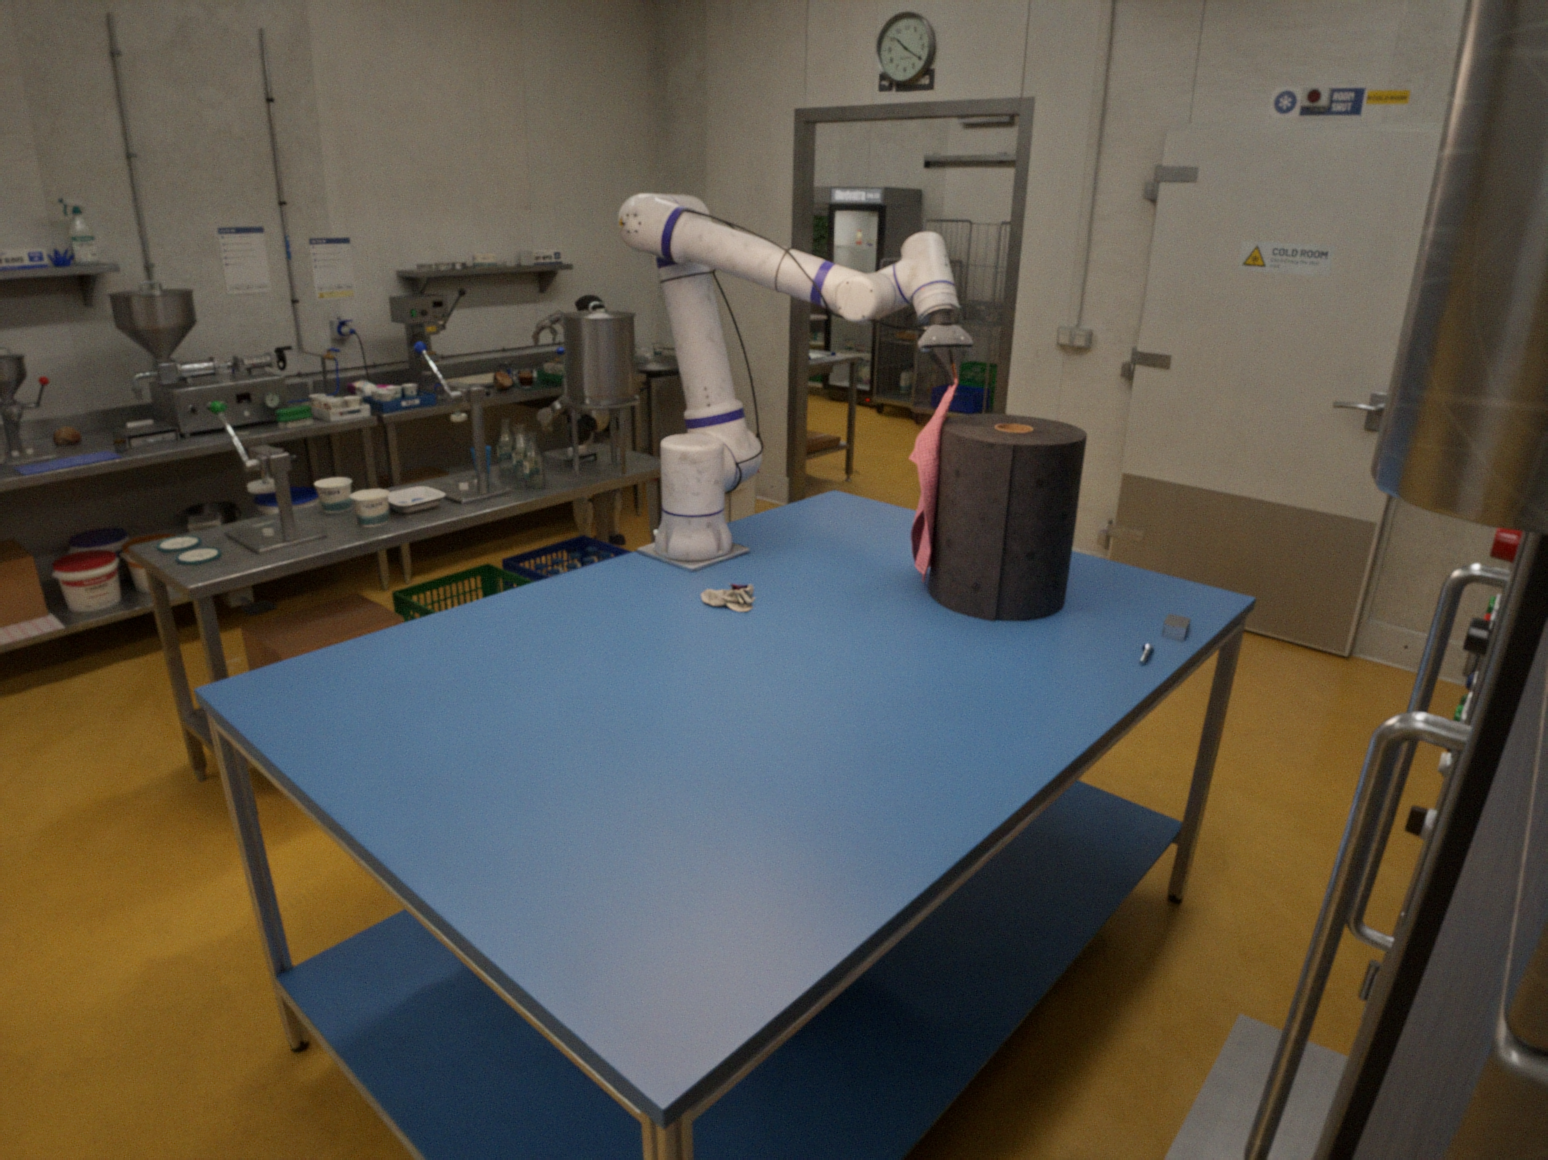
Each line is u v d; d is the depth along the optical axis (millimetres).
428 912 1225
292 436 3997
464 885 1257
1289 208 3734
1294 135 3650
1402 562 3900
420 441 5262
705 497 2369
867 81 4896
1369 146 3498
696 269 2383
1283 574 4126
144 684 3617
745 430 2525
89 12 3613
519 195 5344
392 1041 1812
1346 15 3508
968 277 8711
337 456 4798
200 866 2626
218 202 4176
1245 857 2773
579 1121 1663
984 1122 1937
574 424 3498
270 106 4218
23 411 3802
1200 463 4235
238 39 4058
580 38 5376
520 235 5415
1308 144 3628
